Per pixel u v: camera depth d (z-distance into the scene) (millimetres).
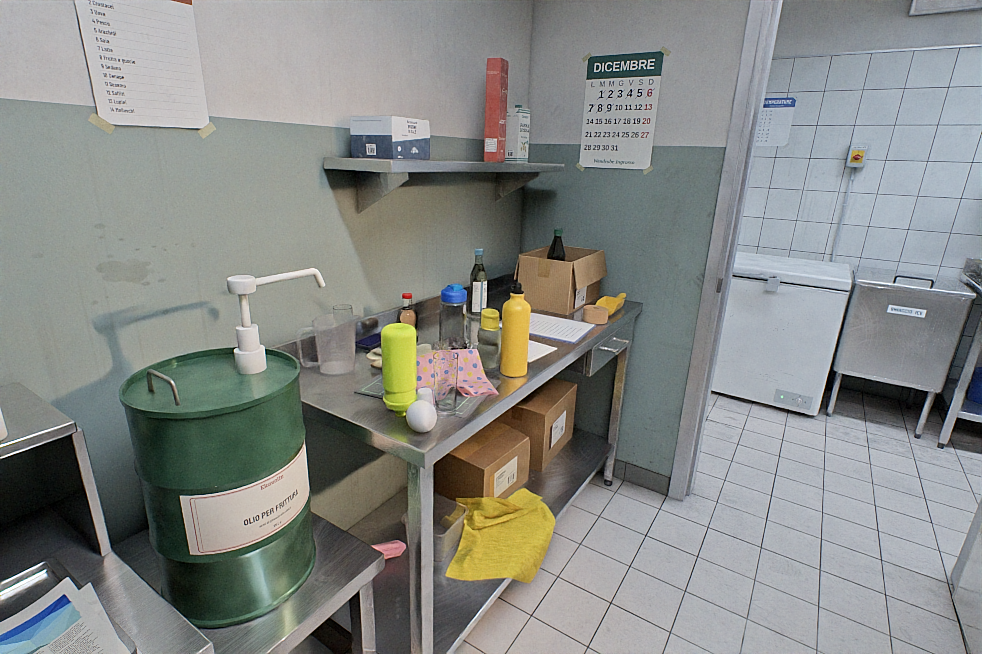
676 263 2045
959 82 2850
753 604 1755
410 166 1316
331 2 1321
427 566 1134
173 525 865
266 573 943
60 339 975
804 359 2989
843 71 3111
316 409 1163
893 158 3082
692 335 2079
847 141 3182
